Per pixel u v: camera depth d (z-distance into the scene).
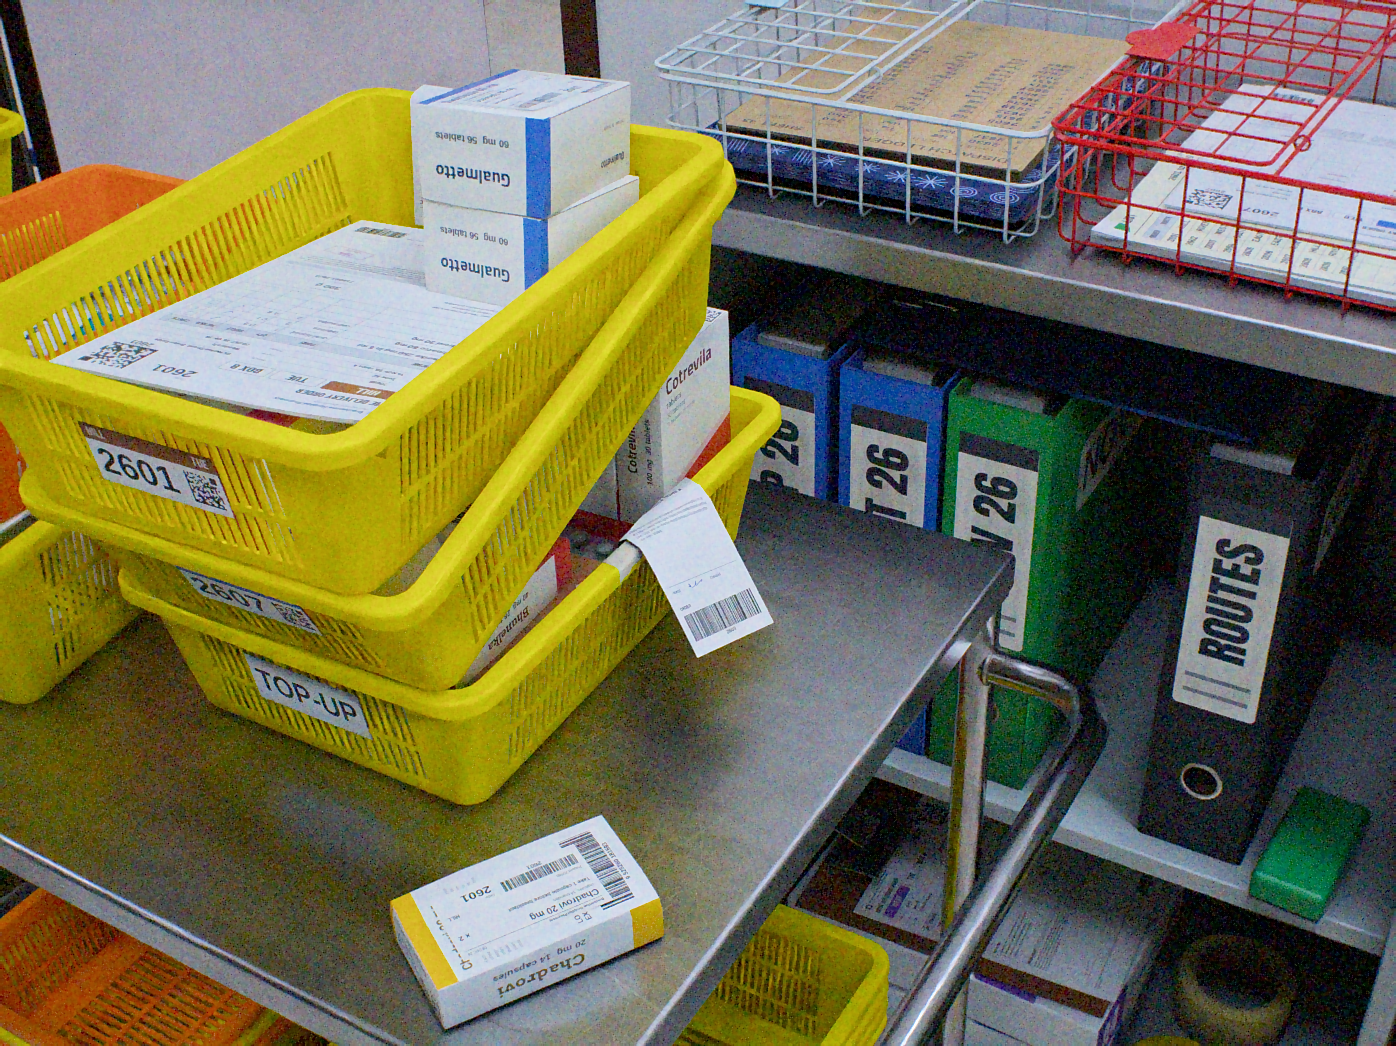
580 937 0.729
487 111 0.754
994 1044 1.477
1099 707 0.977
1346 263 0.956
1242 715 1.122
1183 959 1.534
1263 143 1.105
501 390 0.720
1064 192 0.979
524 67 4.056
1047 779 0.929
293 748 0.873
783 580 0.980
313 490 0.642
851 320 1.234
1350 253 0.904
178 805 0.840
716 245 1.095
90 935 1.321
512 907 0.739
